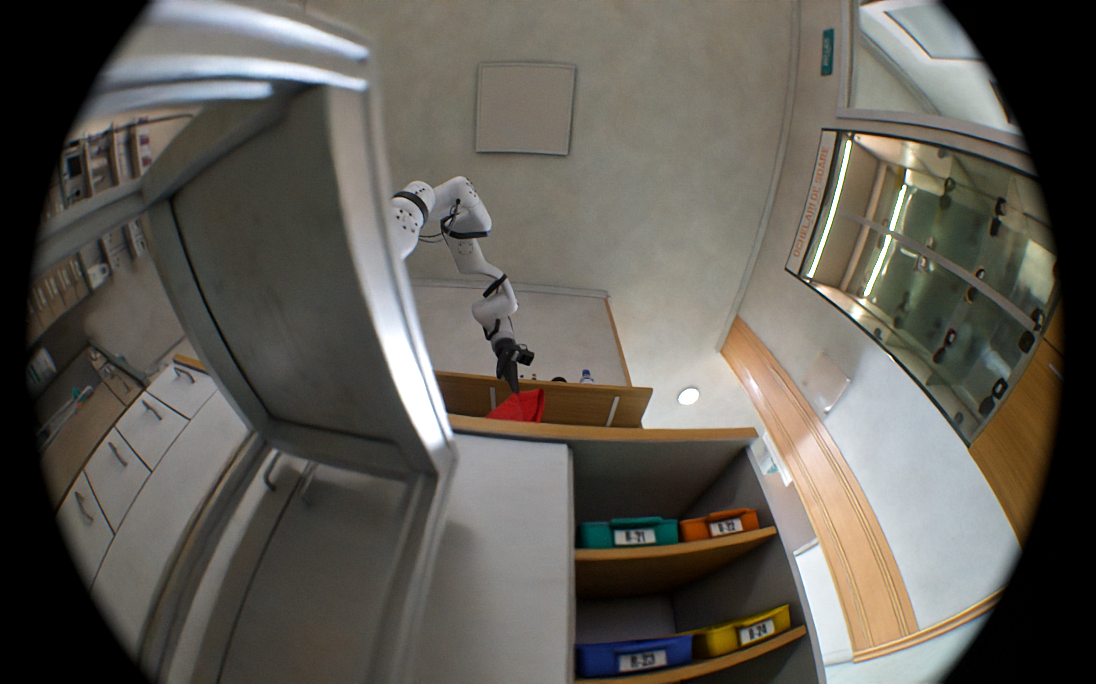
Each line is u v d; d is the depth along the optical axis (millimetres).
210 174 132
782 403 1555
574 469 543
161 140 637
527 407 692
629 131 1537
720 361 2550
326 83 90
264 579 206
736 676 261
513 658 213
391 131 1541
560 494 409
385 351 192
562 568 315
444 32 1153
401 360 215
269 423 320
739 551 387
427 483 278
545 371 1465
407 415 231
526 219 1922
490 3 1044
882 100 869
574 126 1546
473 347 1584
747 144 1463
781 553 318
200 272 190
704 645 237
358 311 173
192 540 139
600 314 1987
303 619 188
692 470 549
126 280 680
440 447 292
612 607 608
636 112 1459
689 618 496
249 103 85
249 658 106
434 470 282
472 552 323
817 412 1231
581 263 2092
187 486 249
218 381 241
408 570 199
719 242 1910
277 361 260
